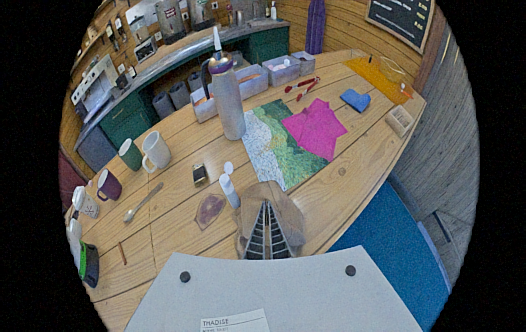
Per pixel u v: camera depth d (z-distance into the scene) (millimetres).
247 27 1549
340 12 1003
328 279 59
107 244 283
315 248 307
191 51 1267
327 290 54
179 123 557
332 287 55
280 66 625
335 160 426
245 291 57
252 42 1602
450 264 589
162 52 1254
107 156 1204
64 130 535
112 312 169
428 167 862
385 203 1262
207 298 51
